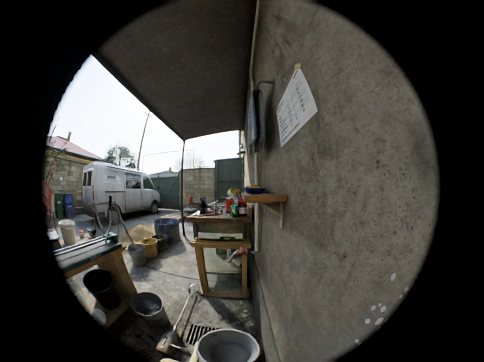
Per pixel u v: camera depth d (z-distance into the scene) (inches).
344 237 4.45
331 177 5.90
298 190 10.34
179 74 36.55
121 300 12.17
